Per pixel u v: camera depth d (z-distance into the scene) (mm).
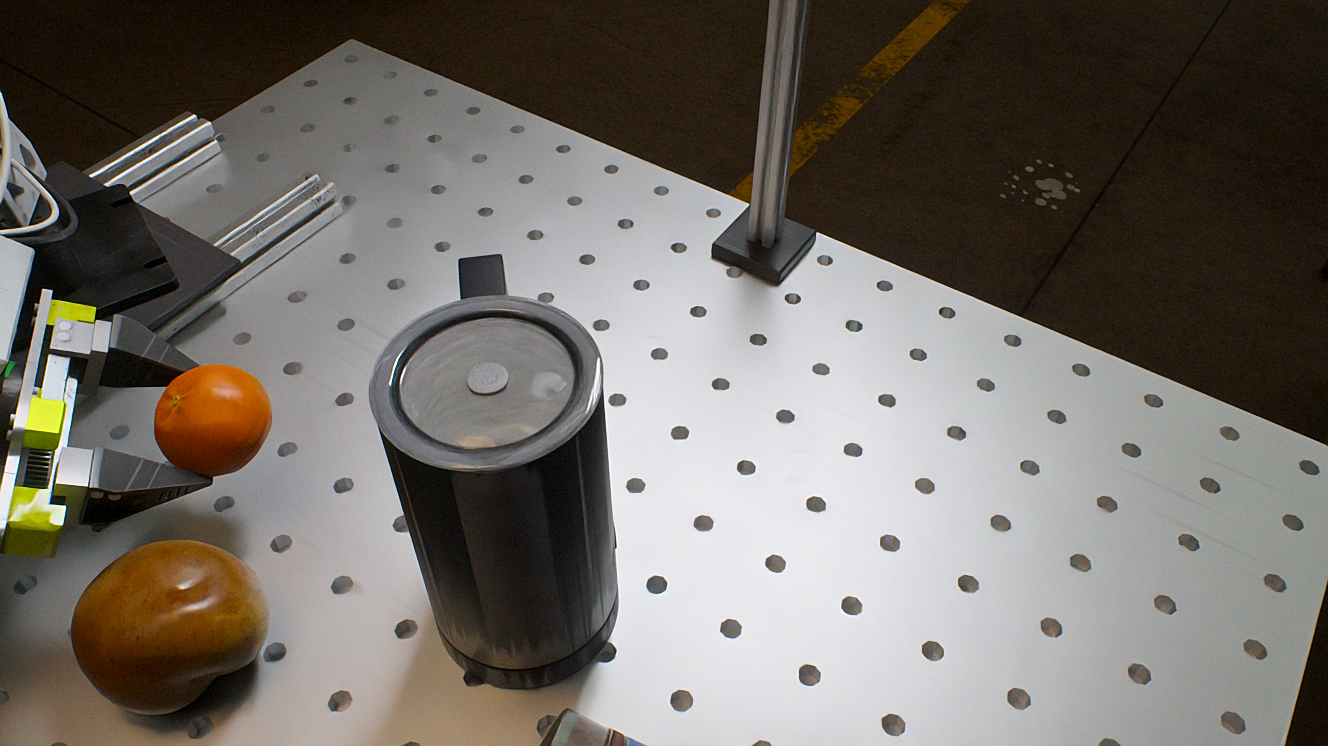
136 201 807
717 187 2152
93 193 747
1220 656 564
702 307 743
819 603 583
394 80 933
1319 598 589
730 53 2504
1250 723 539
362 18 2590
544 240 788
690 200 823
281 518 616
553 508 437
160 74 2407
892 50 2523
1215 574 599
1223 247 2048
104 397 677
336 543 604
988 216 2101
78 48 2478
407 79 934
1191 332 1887
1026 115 2346
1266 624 578
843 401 684
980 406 683
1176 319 1909
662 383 692
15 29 2533
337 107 903
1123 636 572
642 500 628
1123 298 1945
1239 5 2703
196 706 537
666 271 767
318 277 757
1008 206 2124
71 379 556
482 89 2383
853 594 587
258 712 535
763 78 670
